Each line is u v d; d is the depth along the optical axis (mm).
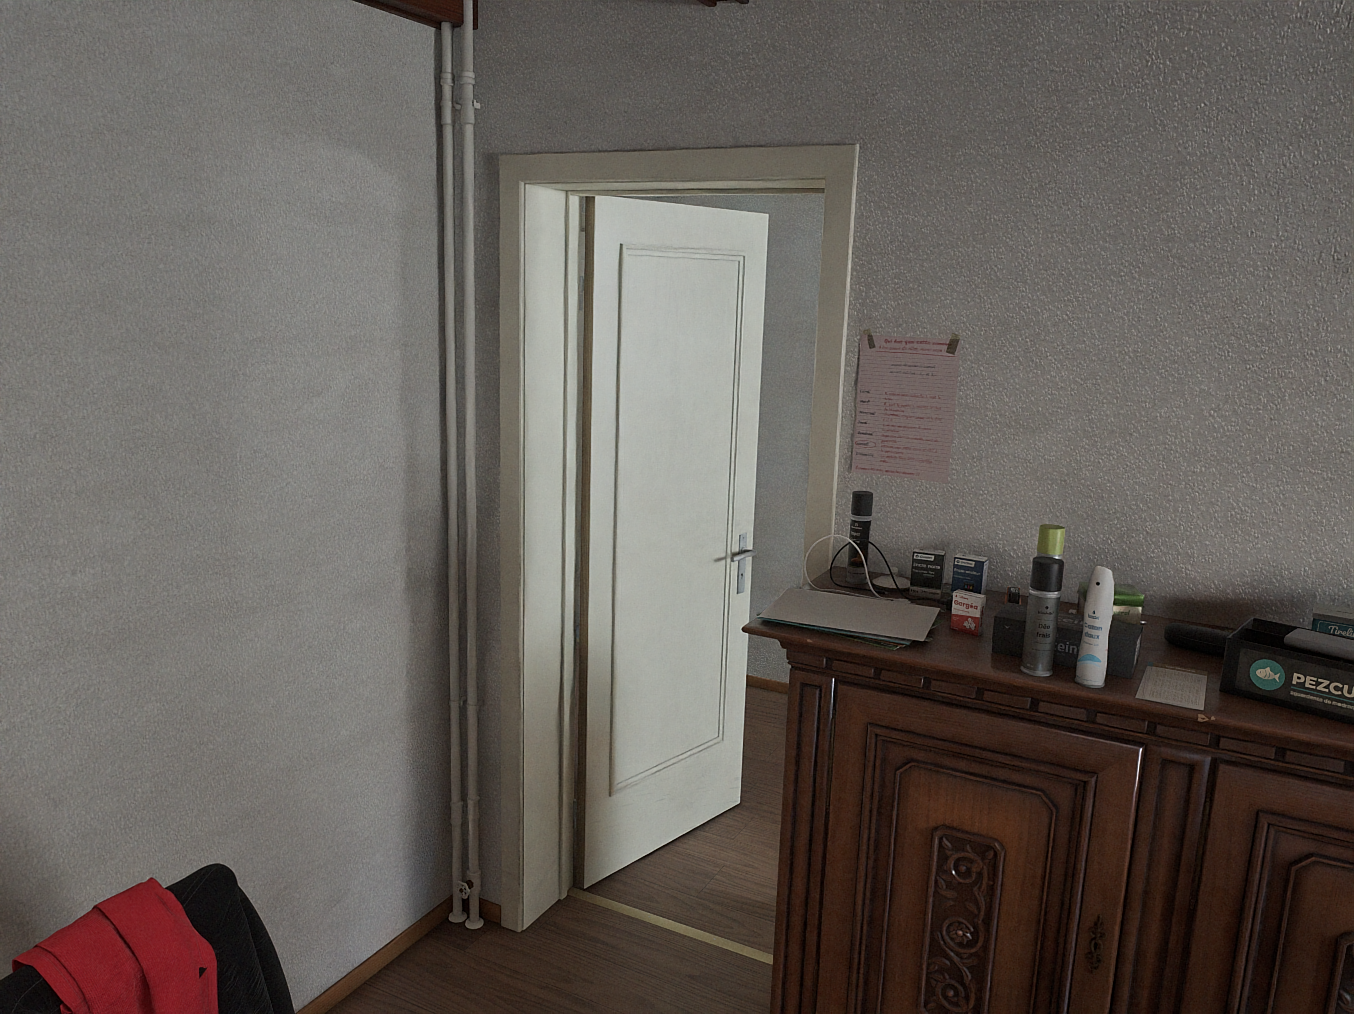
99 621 1970
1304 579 1943
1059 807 1783
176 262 2019
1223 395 1953
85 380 1887
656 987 2772
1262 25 1828
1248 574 1984
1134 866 1740
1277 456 1929
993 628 1806
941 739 1848
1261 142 1858
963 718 1823
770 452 4620
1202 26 1870
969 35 2050
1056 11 1973
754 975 2833
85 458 1906
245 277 2163
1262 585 1977
